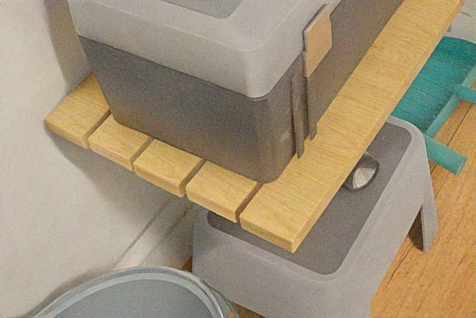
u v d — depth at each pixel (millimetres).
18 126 795
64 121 795
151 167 738
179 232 1149
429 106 1355
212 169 727
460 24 1407
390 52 804
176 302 924
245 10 596
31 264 899
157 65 652
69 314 899
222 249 961
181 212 1132
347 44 736
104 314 932
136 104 726
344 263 917
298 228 671
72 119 795
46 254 917
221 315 843
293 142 705
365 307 975
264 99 612
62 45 808
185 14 602
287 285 929
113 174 978
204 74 622
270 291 959
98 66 712
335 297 913
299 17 615
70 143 881
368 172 983
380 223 954
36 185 855
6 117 775
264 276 945
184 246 1180
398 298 1117
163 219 1111
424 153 1033
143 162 744
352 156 718
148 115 729
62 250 943
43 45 783
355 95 768
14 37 743
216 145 699
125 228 1050
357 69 793
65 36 807
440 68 1416
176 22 602
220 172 724
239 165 703
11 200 828
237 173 721
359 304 952
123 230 1048
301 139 701
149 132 755
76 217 943
